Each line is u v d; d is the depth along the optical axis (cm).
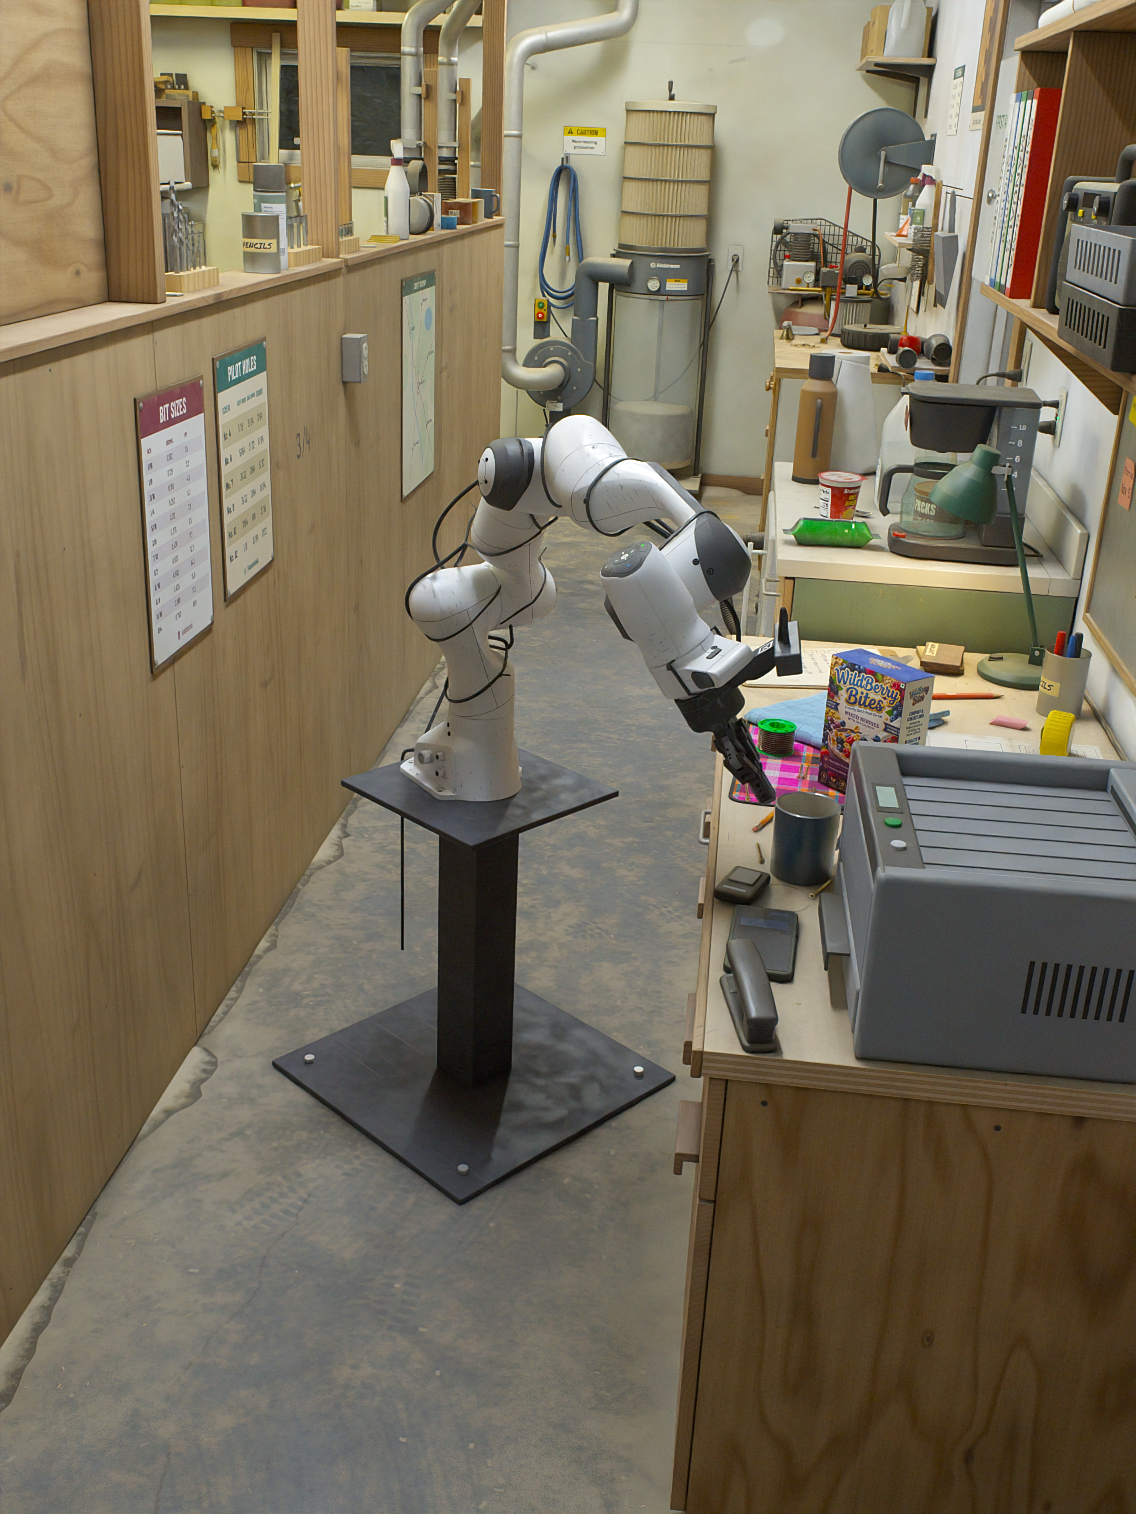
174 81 718.4
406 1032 289.0
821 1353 168.6
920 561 286.1
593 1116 266.5
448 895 263.1
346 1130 261.9
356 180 723.2
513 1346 216.7
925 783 176.1
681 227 670.4
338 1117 265.3
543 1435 202.0
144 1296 222.9
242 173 728.6
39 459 200.5
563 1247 236.5
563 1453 199.3
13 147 204.1
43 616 205.6
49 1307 220.1
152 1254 231.3
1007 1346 165.1
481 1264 232.1
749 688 259.9
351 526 367.2
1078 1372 165.2
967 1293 163.1
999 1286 162.2
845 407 351.8
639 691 478.1
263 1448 198.1
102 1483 192.0
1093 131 206.1
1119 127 205.5
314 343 322.8
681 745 436.4
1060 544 290.0
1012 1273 161.4
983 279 328.9
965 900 146.4
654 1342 218.5
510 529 227.7
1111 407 255.3
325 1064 278.0
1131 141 205.9
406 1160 253.2
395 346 397.1
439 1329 219.2
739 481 754.7
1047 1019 150.4
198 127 713.7
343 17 670.9
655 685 484.0
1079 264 170.9
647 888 351.7
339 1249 234.0
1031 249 226.4
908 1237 161.3
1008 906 146.2
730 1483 177.6
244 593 290.2
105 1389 206.3
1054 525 296.9
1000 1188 157.5
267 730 312.6
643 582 173.1
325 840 367.4
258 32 703.6
